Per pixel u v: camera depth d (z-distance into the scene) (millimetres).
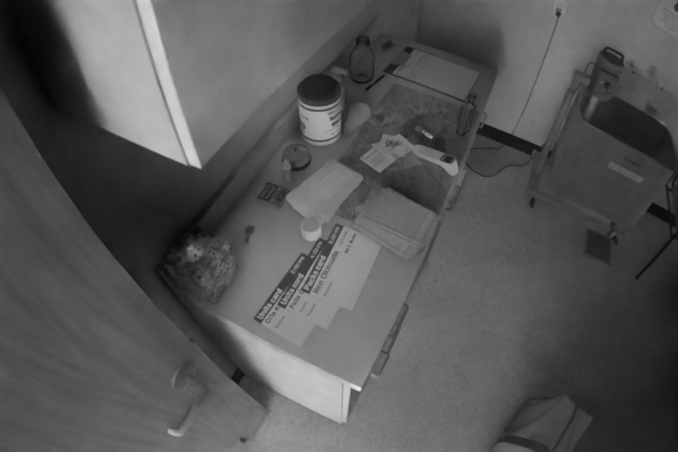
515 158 2437
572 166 1816
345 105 1298
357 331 885
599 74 1490
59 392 422
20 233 318
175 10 269
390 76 1417
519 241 2081
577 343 1724
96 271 453
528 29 1832
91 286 451
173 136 369
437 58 1494
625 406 1487
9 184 288
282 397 1630
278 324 893
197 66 325
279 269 974
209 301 916
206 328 1175
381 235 1010
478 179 2329
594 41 1655
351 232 1031
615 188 1746
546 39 1817
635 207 1746
